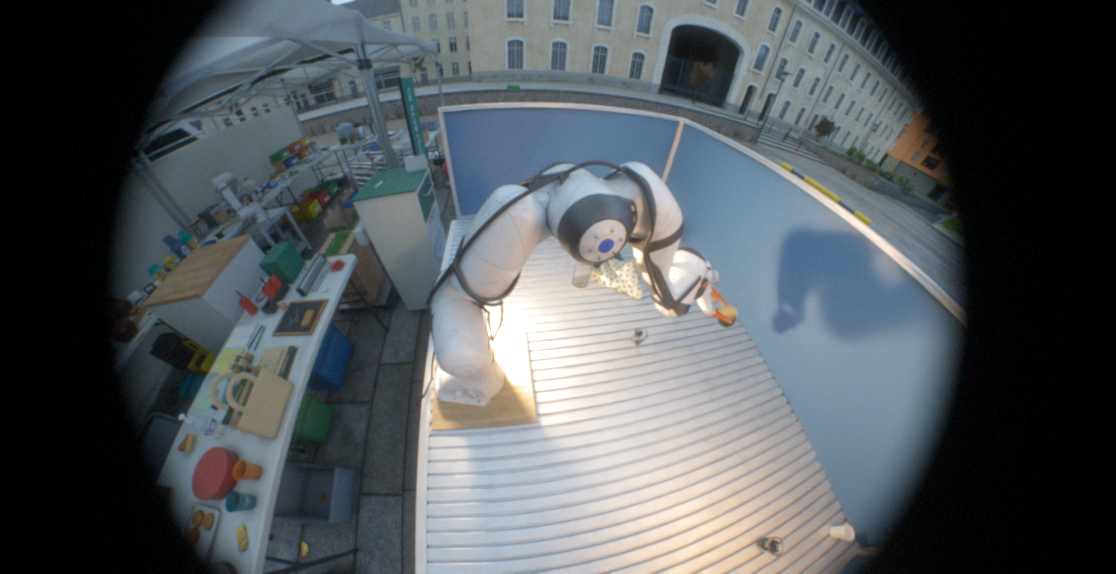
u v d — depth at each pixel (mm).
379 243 1464
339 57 976
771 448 585
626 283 1038
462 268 380
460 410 683
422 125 3517
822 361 563
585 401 726
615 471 586
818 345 580
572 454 620
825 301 557
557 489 557
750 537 424
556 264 1138
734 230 925
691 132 1066
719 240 1024
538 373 787
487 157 1181
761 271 809
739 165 832
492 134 1095
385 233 1420
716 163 955
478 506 521
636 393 741
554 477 588
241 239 1276
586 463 603
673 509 506
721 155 915
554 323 921
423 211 1417
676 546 441
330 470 1146
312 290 1196
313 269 1242
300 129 3320
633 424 676
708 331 902
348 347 1705
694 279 537
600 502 532
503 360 801
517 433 658
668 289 494
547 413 705
